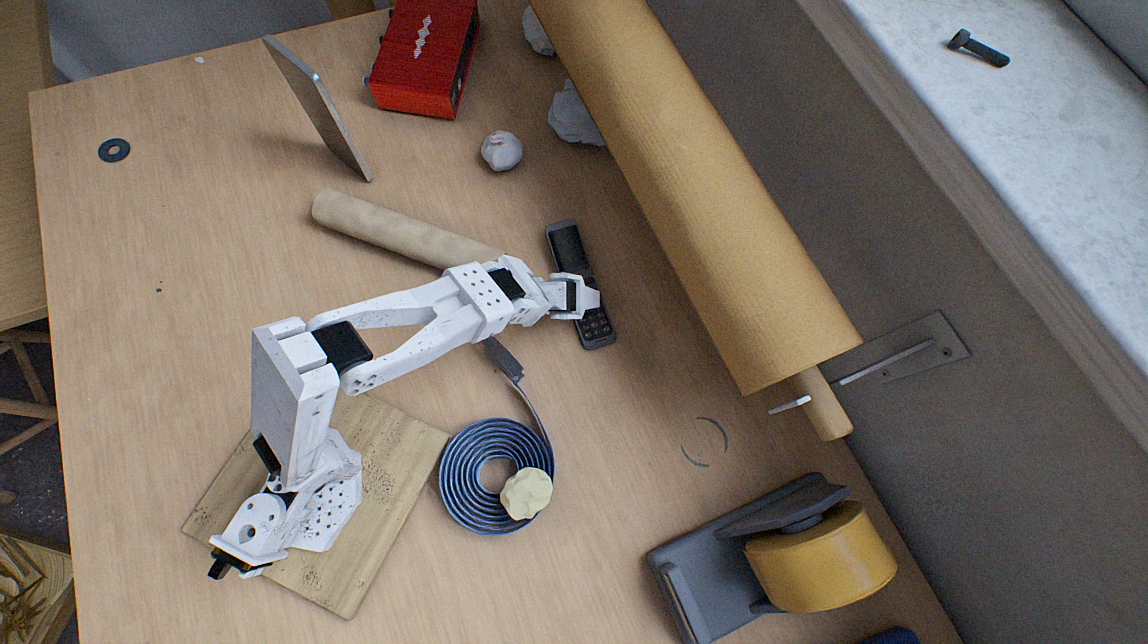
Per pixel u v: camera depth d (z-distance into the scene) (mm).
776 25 419
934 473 433
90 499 457
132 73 624
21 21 817
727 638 450
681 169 387
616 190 608
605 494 486
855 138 386
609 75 426
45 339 1255
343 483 448
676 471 498
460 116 632
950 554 450
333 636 432
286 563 437
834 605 350
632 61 417
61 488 1248
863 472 525
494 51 673
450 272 351
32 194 711
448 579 452
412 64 595
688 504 487
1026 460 349
